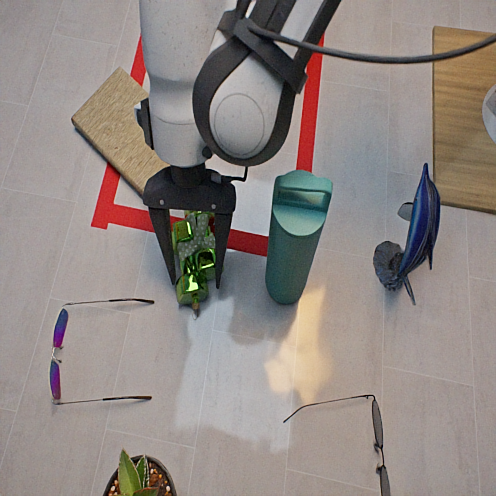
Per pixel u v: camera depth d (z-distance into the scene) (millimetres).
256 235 750
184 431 651
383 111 831
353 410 660
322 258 737
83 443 646
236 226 756
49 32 890
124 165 763
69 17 902
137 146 776
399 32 891
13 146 806
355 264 734
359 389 670
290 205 510
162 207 592
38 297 716
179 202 585
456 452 643
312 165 794
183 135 501
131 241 747
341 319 704
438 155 786
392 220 759
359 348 689
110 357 685
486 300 715
